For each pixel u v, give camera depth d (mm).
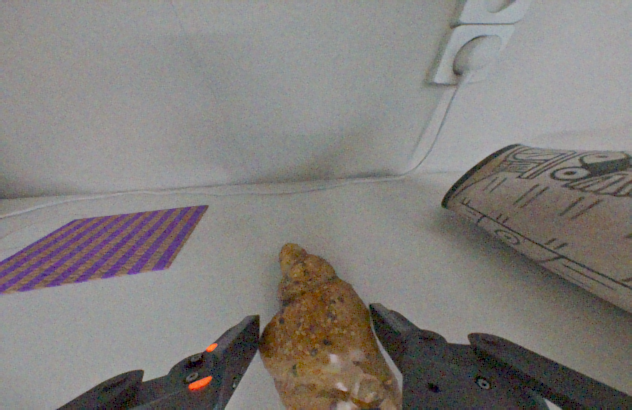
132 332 106
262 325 107
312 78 196
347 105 223
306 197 250
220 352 59
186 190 272
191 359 52
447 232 176
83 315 115
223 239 177
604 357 89
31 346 101
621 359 89
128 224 198
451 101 211
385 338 75
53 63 168
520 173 117
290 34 166
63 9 143
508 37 174
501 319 106
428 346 51
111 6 144
